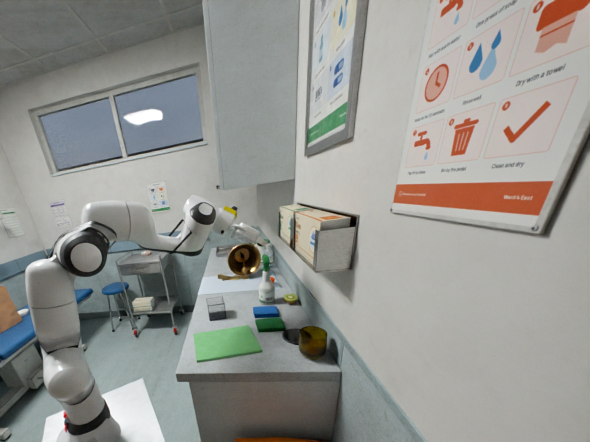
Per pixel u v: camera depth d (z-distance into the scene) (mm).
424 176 331
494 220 247
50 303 569
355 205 532
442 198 306
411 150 351
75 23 1719
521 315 236
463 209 279
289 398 742
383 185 430
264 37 826
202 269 2853
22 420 1858
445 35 285
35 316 578
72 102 2358
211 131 2243
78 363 612
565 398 208
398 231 401
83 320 3403
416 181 346
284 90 878
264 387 738
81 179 2607
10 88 2332
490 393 271
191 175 2430
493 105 240
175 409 1729
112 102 2309
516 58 219
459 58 270
